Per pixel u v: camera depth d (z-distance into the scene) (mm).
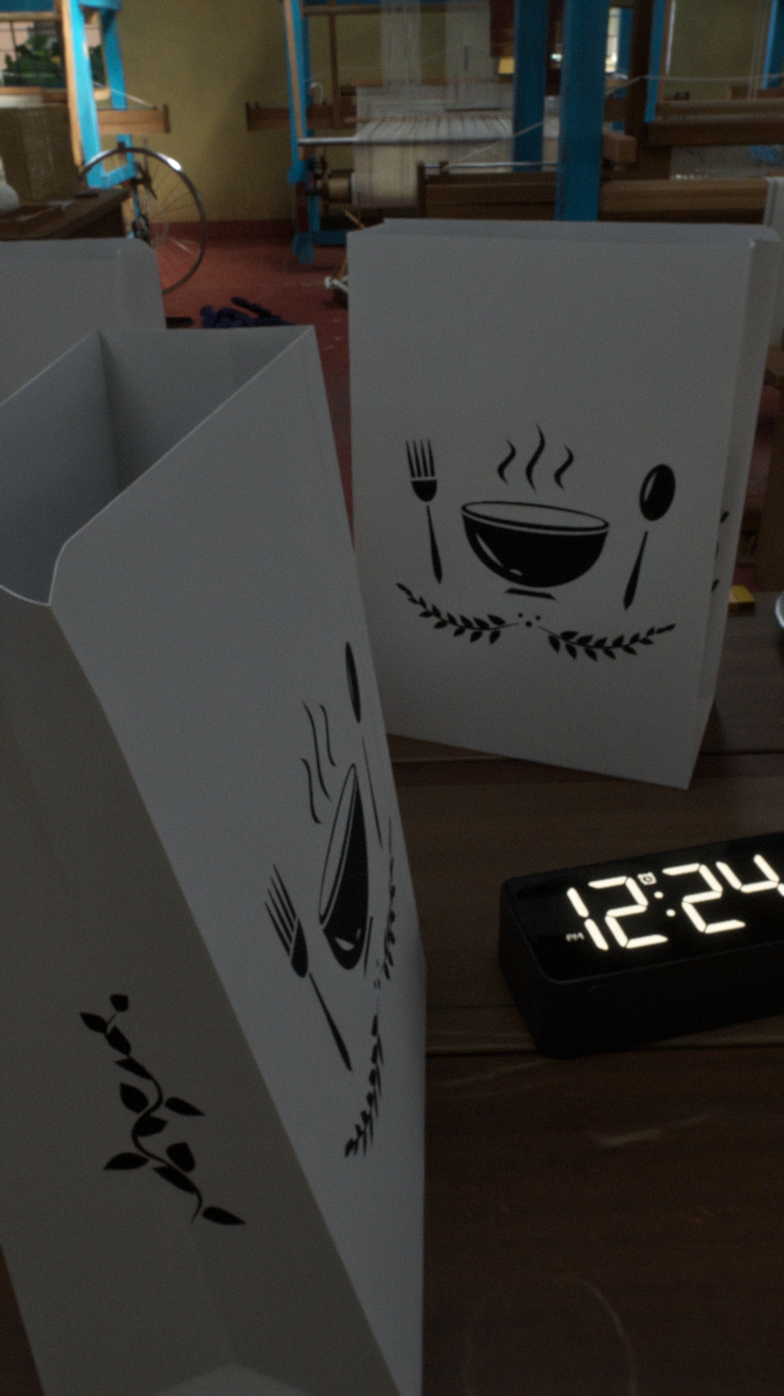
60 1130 273
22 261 536
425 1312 367
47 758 217
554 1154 419
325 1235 281
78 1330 313
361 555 629
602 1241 388
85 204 3056
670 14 5896
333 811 342
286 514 324
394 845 443
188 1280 308
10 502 293
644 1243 387
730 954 450
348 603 394
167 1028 252
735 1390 344
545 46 3151
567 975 440
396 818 455
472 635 627
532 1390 345
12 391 510
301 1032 281
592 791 624
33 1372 353
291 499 330
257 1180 274
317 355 373
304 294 6043
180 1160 281
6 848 232
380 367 574
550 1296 371
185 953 233
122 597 213
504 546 594
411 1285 357
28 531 306
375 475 603
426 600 627
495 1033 471
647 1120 431
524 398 553
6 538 290
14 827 229
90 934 244
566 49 2352
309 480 352
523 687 630
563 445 557
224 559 269
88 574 201
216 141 7823
